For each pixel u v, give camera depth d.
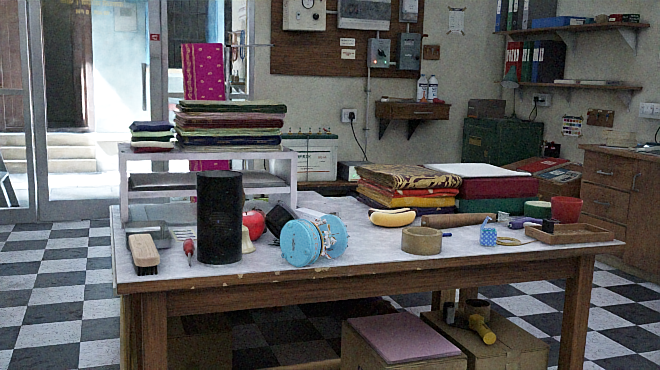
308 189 4.827
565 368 1.797
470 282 1.628
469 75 5.585
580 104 4.790
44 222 4.604
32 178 4.531
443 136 5.606
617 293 3.476
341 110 5.226
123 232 1.635
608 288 3.555
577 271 1.739
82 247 4.012
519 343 1.840
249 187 1.774
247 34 4.911
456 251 1.561
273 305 1.453
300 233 1.368
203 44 4.522
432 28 5.382
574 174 4.326
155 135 1.670
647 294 3.477
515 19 5.064
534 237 1.700
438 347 1.768
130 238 1.427
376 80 5.293
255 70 4.933
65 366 2.427
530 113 5.202
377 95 5.320
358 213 1.949
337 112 5.226
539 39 5.216
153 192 1.678
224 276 1.335
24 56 4.375
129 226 1.655
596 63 4.622
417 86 5.376
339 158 5.306
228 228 1.362
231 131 1.740
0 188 4.633
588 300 1.760
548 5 4.962
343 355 1.959
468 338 1.863
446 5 5.388
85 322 2.847
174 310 1.375
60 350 2.561
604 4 4.532
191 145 1.720
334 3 5.033
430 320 1.992
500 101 5.349
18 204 5.080
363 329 1.875
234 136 1.753
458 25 5.458
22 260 3.708
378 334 1.842
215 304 1.405
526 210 1.928
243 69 5.310
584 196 4.117
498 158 5.085
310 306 3.131
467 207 1.916
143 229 1.663
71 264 3.664
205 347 2.373
